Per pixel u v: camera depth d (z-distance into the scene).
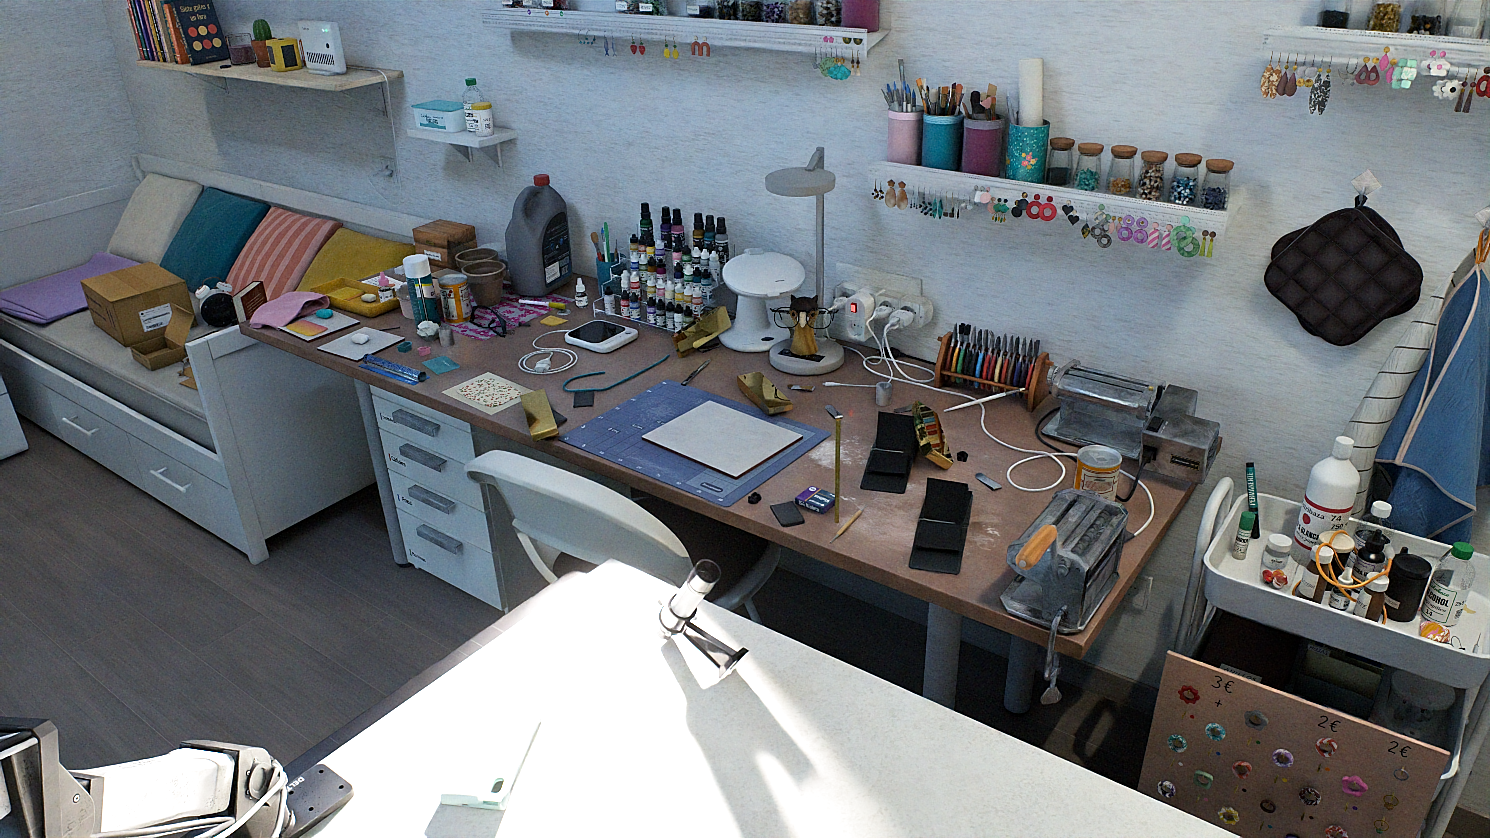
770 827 1.137
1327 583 1.744
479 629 2.760
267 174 3.806
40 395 3.692
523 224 2.719
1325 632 1.627
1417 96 1.631
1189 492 1.894
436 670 1.384
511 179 3.009
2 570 3.058
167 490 3.261
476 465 1.910
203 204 3.896
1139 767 2.264
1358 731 1.493
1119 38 1.871
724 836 1.128
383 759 1.242
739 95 2.419
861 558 1.723
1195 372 2.032
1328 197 1.768
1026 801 1.155
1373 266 1.744
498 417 2.210
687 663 1.378
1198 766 1.685
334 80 3.002
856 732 1.258
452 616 2.811
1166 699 1.672
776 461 2.004
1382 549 1.705
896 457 1.973
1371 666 1.815
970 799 1.161
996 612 1.589
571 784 1.200
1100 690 2.457
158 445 3.153
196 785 0.992
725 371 2.372
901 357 2.408
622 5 2.421
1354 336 1.805
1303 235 1.786
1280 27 1.624
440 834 1.141
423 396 2.322
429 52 3.006
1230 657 1.887
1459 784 1.657
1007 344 2.258
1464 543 1.618
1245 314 1.930
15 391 3.867
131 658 2.690
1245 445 2.028
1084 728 2.373
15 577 3.025
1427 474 1.746
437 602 2.868
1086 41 1.908
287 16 3.352
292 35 3.376
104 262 4.036
